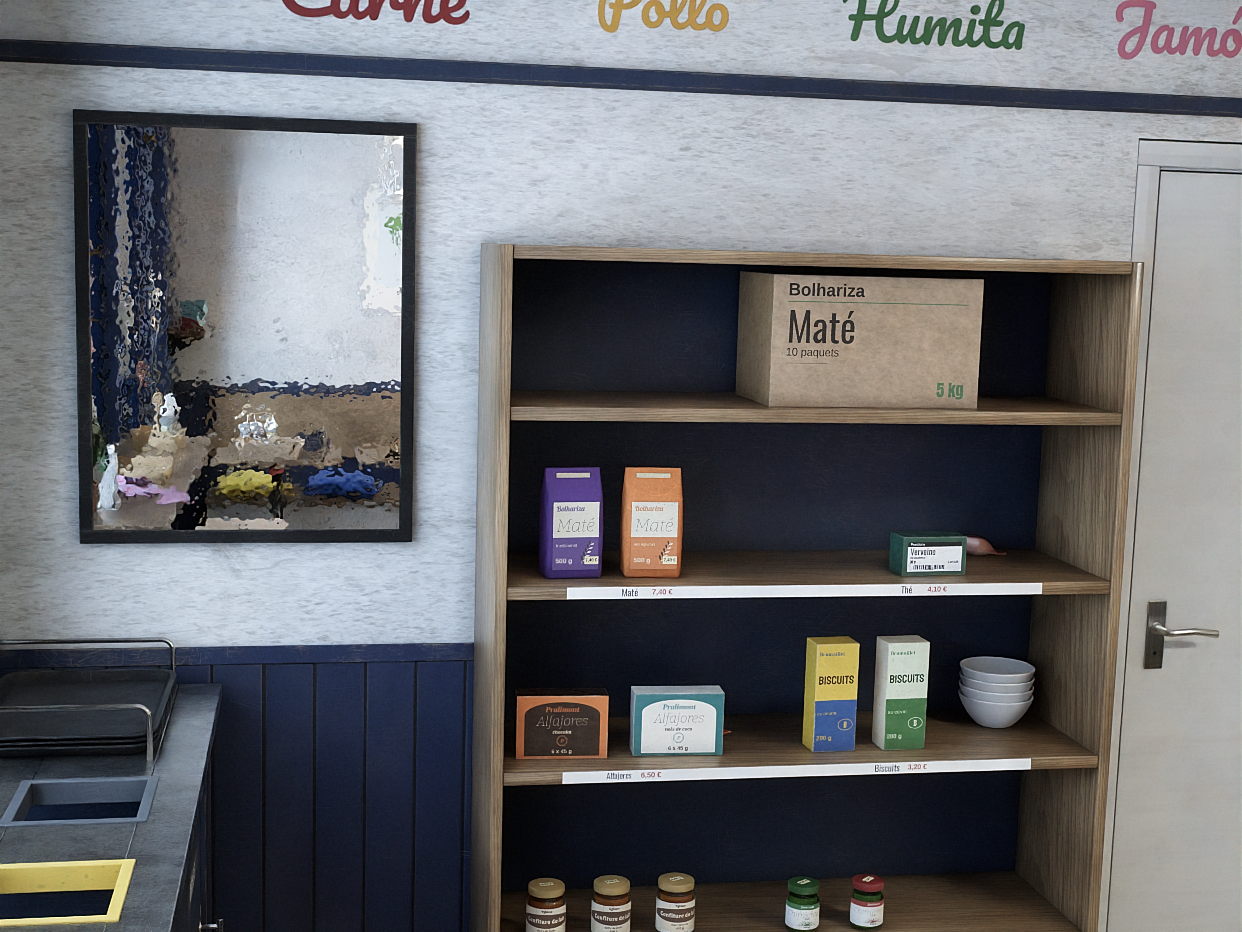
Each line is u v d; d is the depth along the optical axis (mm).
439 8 3126
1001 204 3377
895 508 3411
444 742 3320
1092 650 3221
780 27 3247
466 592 3290
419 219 3174
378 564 3251
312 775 3282
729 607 3376
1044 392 3434
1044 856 3430
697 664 3381
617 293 3247
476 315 3219
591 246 3110
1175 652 3604
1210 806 3671
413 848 3340
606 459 3288
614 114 3213
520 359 3231
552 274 3219
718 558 3269
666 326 3273
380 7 3107
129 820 2431
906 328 3055
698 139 3248
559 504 2998
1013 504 3456
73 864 2256
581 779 3014
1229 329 3522
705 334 3289
